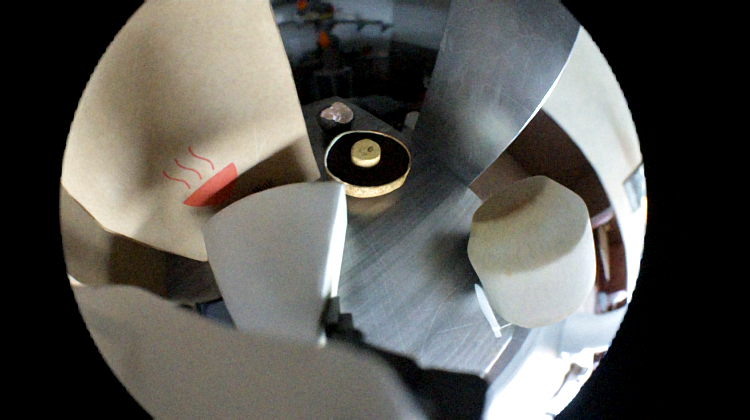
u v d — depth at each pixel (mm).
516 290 54
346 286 127
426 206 166
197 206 88
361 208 165
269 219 83
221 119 65
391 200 170
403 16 1321
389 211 163
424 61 1790
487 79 84
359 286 127
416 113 789
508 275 59
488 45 59
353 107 281
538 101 54
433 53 1562
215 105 56
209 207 99
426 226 154
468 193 175
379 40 1831
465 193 175
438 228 152
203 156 71
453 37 78
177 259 126
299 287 65
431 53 1586
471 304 110
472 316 104
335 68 1302
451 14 57
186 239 95
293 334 54
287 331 54
